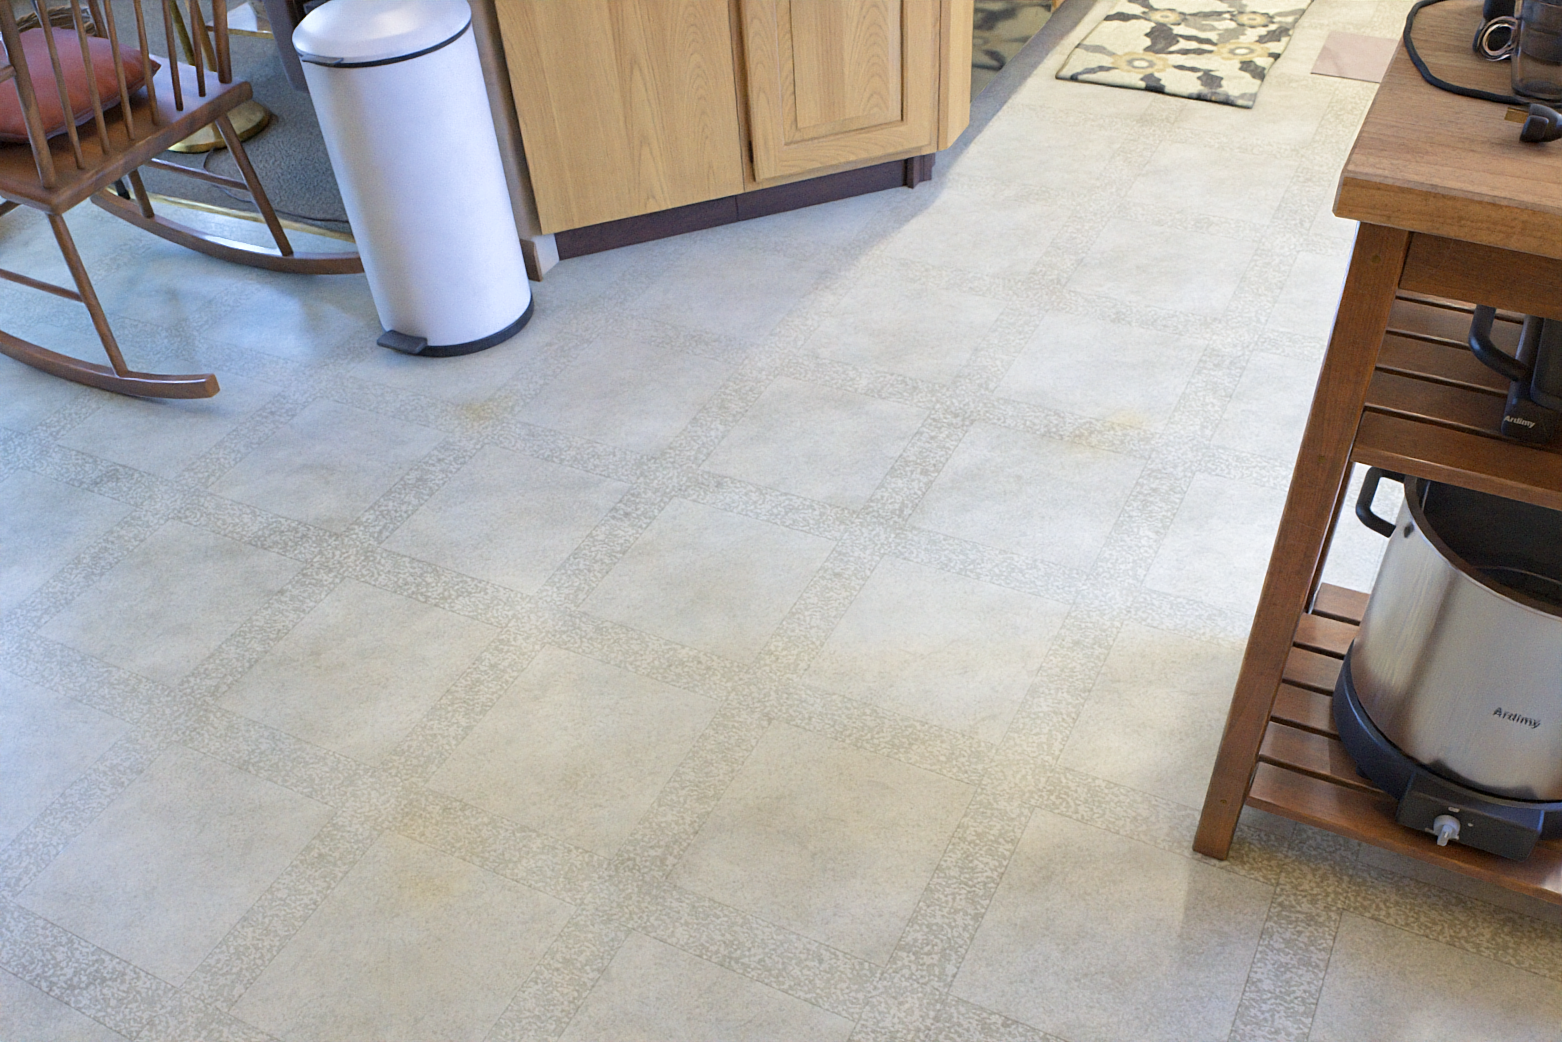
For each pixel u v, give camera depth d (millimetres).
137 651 2046
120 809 1830
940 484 2198
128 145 2343
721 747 1835
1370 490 1434
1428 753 1452
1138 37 3366
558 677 1949
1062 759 1782
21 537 2262
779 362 2474
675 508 2201
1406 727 1462
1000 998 1544
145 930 1689
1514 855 1448
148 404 2515
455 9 2221
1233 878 1636
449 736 1883
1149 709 1832
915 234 2763
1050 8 3193
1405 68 1144
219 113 2473
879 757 1805
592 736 1865
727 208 2818
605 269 2747
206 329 2688
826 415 2351
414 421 2418
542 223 2638
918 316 2550
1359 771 1565
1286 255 2616
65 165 2295
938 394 2372
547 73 2444
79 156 2260
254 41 3780
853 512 2164
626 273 2731
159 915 1703
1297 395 2300
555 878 1702
